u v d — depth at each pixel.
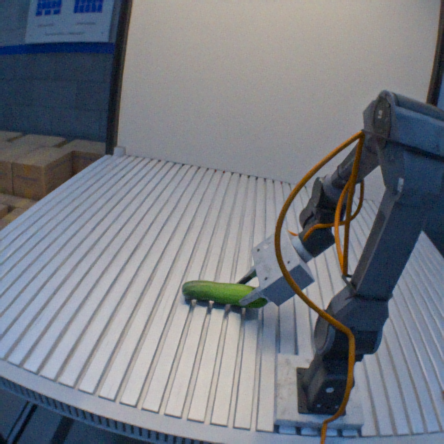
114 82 1.329
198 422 0.454
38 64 2.203
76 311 0.619
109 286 0.699
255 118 1.362
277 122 1.358
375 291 0.393
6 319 0.547
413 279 0.896
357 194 1.434
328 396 0.443
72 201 1.029
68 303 0.627
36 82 2.263
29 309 0.586
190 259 0.860
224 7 1.191
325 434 0.420
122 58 1.282
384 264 0.374
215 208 1.117
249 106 1.345
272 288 0.614
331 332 0.427
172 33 1.255
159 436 0.437
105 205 1.024
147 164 1.435
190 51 1.279
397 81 1.218
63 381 0.465
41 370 0.484
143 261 0.816
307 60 1.241
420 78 1.194
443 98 1.932
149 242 0.878
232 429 0.448
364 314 0.412
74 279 0.696
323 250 0.636
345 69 1.234
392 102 0.331
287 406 0.473
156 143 1.450
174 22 1.235
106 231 0.916
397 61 1.184
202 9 1.203
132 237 0.886
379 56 1.189
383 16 1.116
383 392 0.524
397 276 0.382
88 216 0.948
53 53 2.161
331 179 0.571
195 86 1.336
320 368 0.461
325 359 0.453
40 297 0.623
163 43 1.275
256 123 1.370
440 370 0.571
